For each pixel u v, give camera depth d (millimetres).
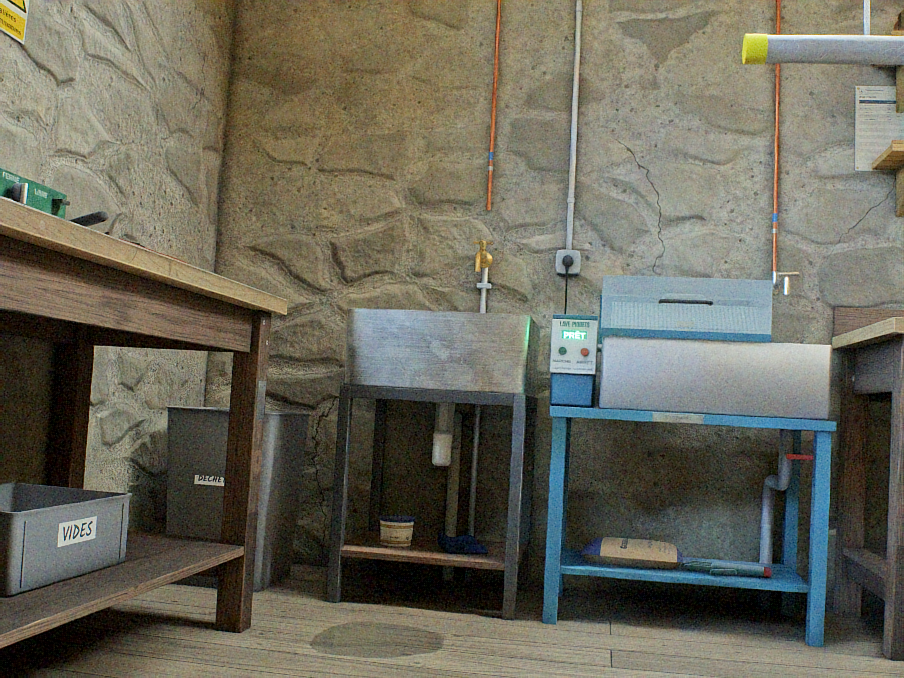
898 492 2271
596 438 3016
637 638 2369
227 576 2212
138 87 2708
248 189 3307
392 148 3223
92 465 2555
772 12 3028
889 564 2300
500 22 3192
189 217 3089
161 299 1785
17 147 2159
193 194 3110
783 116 2994
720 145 3023
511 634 2345
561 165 3112
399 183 3208
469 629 2375
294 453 2882
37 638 2020
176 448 2715
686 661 2163
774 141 2968
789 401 2432
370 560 3033
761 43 1252
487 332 2583
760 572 2492
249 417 2235
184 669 1876
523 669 2031
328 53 3296
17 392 2205
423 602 2670
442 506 3087
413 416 3130
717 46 3051
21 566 1549
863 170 2931
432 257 3165
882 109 2935
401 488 3117
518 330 2568
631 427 2999
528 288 3097
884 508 2839
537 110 3142
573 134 3087
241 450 2231
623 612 2677
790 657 2238
